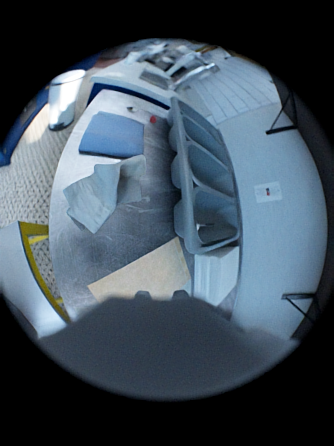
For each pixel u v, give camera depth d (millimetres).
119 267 208
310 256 150
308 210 173
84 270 163
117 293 193
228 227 400
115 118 204
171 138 282
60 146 643
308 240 169
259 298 298
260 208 346
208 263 309
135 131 245
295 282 183
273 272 278
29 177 443
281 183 262
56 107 274
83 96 619
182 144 216
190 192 212
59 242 139
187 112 317
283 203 264
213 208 399
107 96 179
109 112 195
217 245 262
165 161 307
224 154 398
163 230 284
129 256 225
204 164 334
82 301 144
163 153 305
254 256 357
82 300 145
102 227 196
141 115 263
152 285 241
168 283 271
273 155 265
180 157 219
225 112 387
